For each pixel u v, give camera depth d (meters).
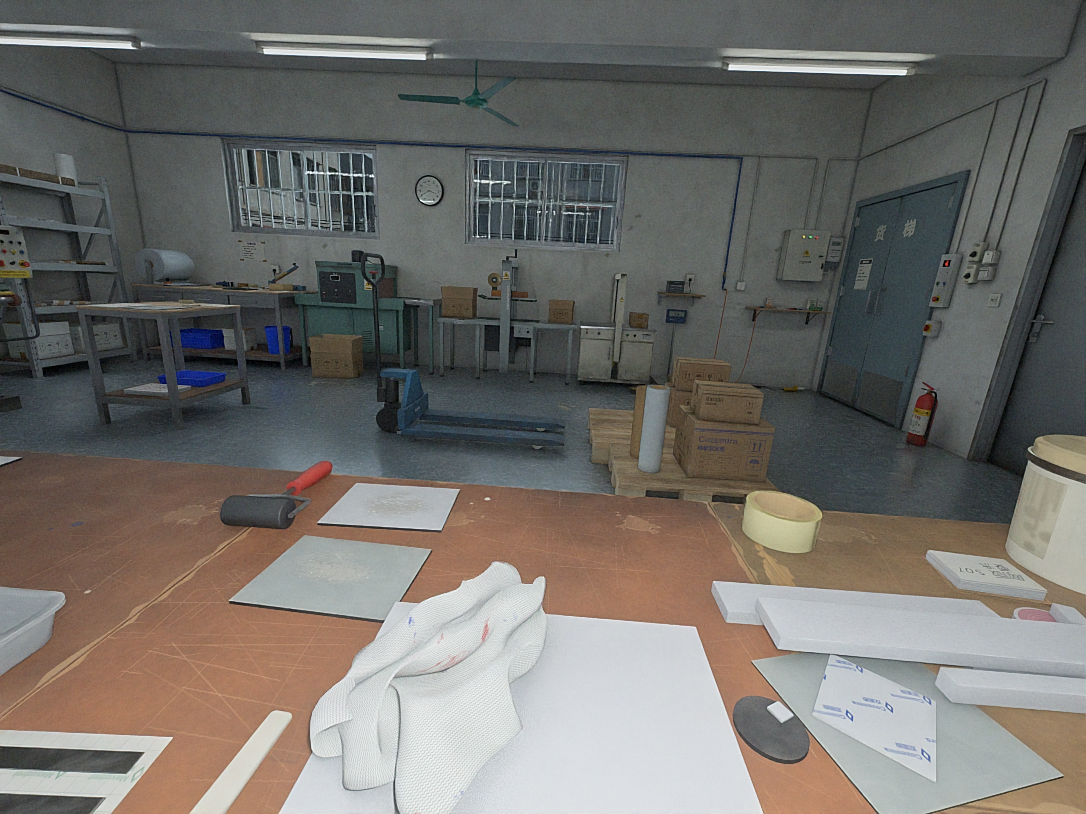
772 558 0.621
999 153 3.311
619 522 0.693
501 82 3.783
